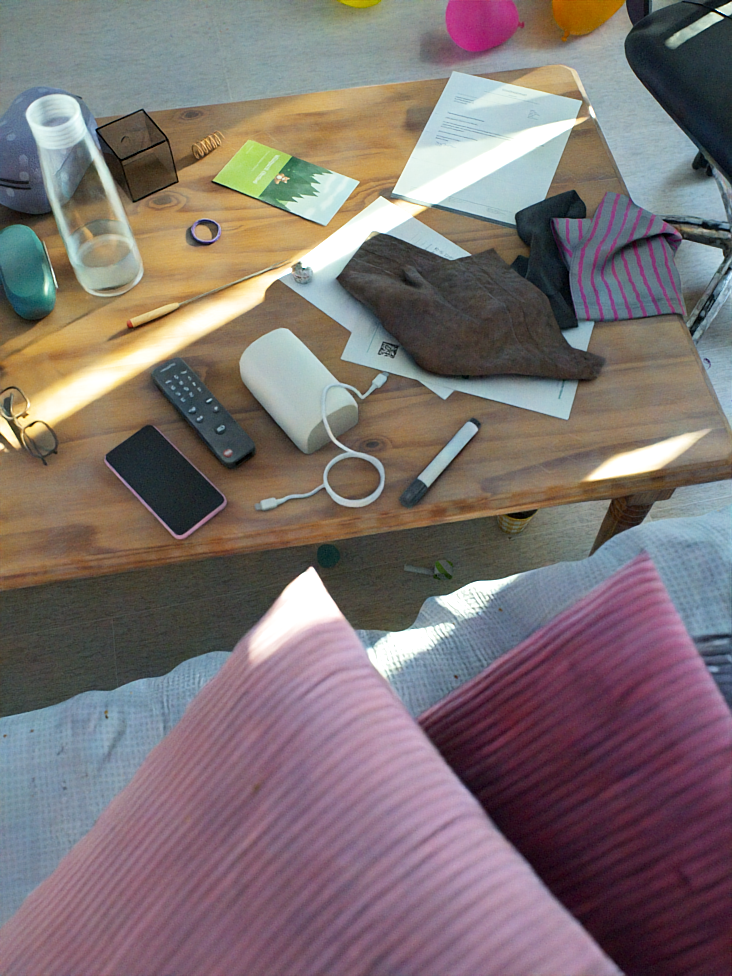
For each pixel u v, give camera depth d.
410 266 1.201
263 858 0.593
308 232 1.267
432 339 1.132
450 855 0.571
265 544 1.044
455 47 2.172
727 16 1.418
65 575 1.027
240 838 0.607
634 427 1.105
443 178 1.317
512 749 0.681
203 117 1.386
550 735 0.667
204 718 0.678
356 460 1.085
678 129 2.026
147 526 1.043
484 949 0.534
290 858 0.586
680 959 0.588
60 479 1.074
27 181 1.224
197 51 2.171
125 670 1.423
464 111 1.388
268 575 1.501
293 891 0.576
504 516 1.473
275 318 1.192
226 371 1.150
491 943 0.536
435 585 1.490
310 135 1.365
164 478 1.062
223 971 0.584
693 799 0.603
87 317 1.195
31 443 1.095
